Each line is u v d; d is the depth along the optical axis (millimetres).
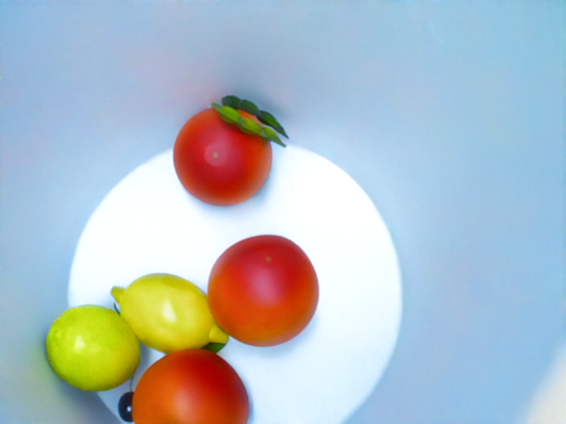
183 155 333
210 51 308
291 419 328
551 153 160
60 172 315
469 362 188
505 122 190
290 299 289
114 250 375
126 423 322
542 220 164
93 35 256
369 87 288
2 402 195
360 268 374
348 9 244
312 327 355
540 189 167
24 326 270
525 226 177
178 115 371
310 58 299
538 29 153
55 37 238
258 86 346
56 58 249
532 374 130
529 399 122
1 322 242
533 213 172
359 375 341
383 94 282
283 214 390
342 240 382
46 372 269
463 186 242
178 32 285
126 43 277
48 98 265
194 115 349
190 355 291
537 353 134
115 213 387
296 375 341
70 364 265
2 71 221
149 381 274
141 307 305
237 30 289
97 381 273
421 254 319
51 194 314
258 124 323
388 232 383
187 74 327
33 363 258
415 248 331
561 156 153
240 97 361
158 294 308
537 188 170
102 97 304
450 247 265
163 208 390
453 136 239
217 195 338
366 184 384
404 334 333
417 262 328
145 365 341
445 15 199
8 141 250
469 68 203
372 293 366
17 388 219
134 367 298
